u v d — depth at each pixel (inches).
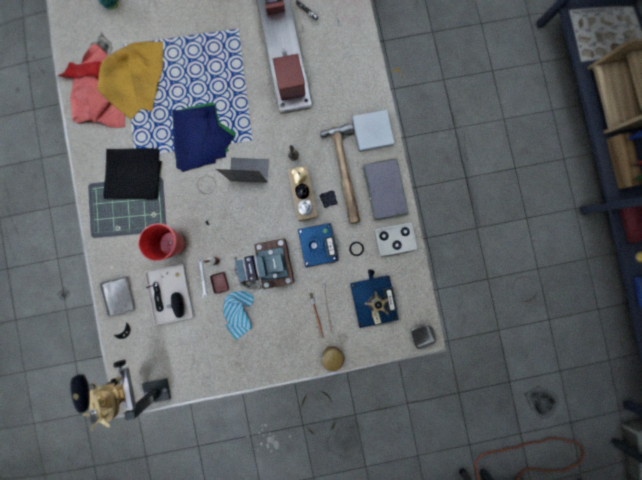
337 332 37.63
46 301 68.70
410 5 71.58
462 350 68.87
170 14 38.90
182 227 37.96
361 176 38.31
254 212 38.08
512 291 69.40
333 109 38.59
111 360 37.35
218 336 37.53
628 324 69.29
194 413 68.05
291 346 37.54
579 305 69.37
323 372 37.46
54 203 69.47
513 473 67.99
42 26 70.90
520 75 71.15
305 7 38.47
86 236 37.85
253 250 37.92
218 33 38.81
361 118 37.77
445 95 70.87
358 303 37.30
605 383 68.80
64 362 68.25
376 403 68.35
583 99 64.83
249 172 33.55
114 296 37.50
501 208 70.03
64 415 67.85
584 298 69.43
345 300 37.77
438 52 71.22
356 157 38.39
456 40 71.35
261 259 33.96
